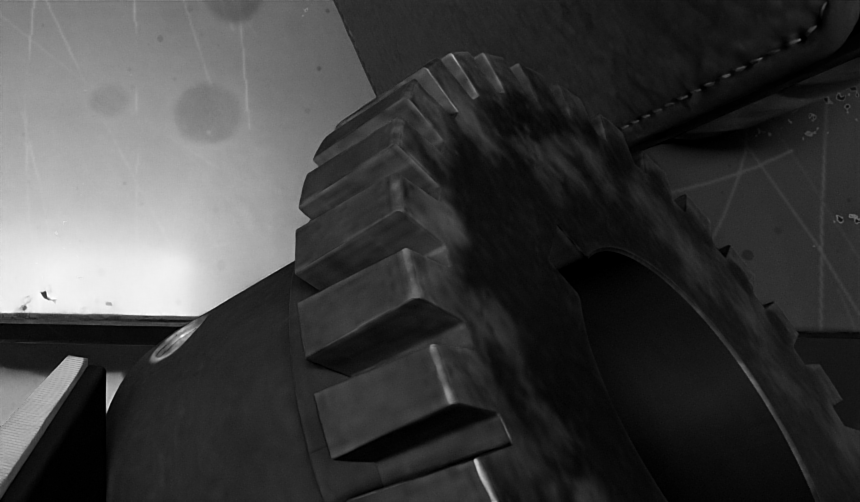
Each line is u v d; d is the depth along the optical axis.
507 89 0.102
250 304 0.105
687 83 0.118
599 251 0.094
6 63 0.252
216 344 0.104
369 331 0.074
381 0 0.212
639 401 0.105
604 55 0.133
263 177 0.238
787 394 0.101
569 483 0.069
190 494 0.094
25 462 0.085
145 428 0.104
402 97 0.087
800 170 0.225
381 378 0.071
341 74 0.242
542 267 0.084
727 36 0.108
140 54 0.249
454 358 0.069
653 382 0.104
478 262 0.078
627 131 0.135
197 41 0.248
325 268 0.081
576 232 0.093
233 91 0.244
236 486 0.090
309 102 0.241
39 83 0.250
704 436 0.101
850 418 0.871
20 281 0.237
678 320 0.101
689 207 0.115
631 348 0.105
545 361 0.076
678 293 0.100
